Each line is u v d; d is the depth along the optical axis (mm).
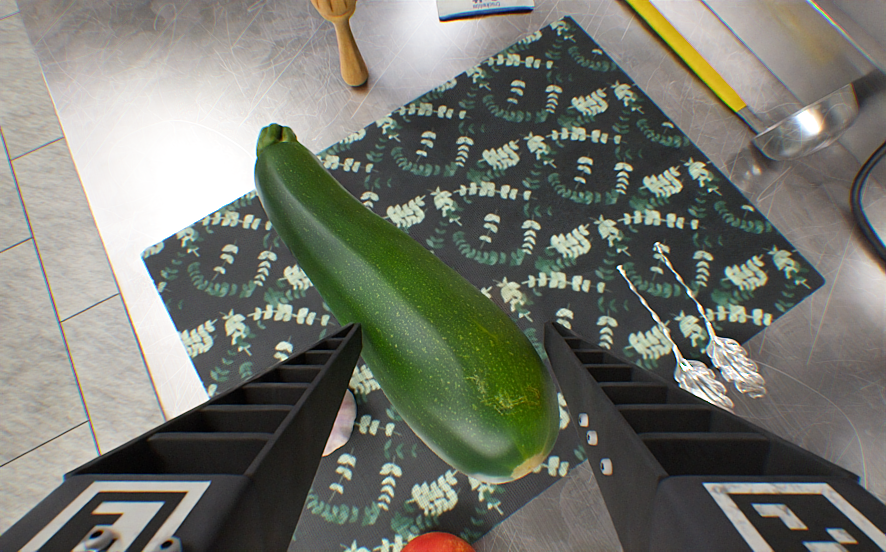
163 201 442
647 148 445
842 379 378
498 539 349
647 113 457
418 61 485
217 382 388
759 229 417
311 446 106
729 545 60
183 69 489
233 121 468
